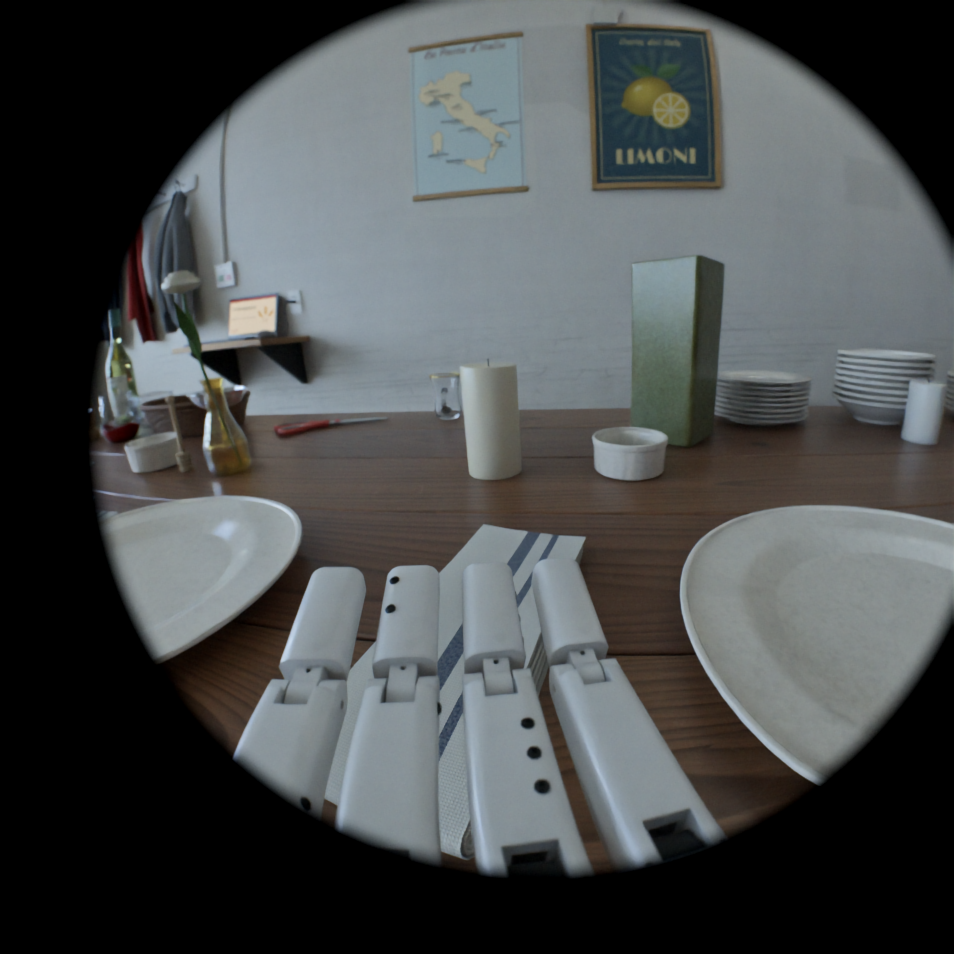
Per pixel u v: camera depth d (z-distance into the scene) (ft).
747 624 0.619
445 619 0.699
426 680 0.253
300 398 6.424
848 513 0.952
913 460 1.462
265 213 5.660
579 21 4.617
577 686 0.249
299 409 6.478
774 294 5.397
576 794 0.428
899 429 1.921
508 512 1.203
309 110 5.193
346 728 0.476
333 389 6.332
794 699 0.468
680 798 0.166
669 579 0.851
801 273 5.283
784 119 4.742
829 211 5.015
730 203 5.135
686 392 1.700
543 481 1.431
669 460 1.607
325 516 1.199
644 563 0.915
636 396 1.871
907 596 0.662
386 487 1.423
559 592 0.331
